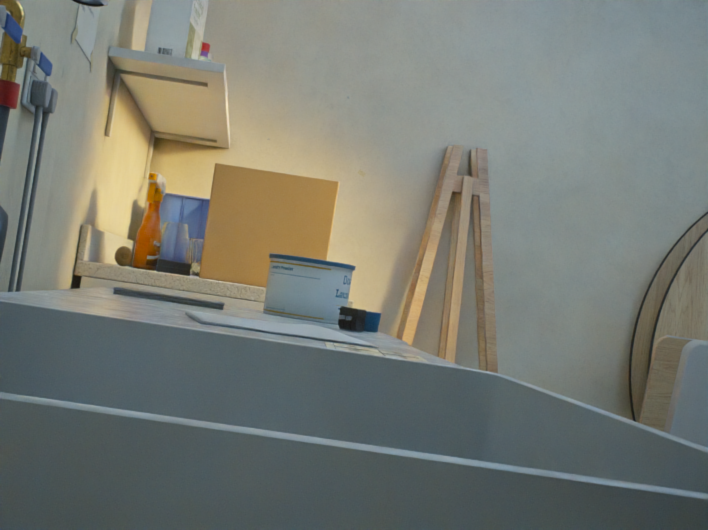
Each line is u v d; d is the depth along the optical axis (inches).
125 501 12.64
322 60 137.13
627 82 138.54
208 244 86.71
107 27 84.43
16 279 64.46
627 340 137.44
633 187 138.12
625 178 138.12
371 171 136.90
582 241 137.64
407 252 136.74
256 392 34.22
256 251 86.84
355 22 137.45
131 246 120.39
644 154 138.31
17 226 62.47
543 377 136.87
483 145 137.56
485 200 132.51
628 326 137.50
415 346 136.38
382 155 137.02
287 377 34.31
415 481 12.73
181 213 118.50
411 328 128.42
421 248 133.66
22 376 33.92
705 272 128.76
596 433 24.17
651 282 134.70
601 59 138.51
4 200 58.18
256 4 137.05
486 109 137.73
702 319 128.22
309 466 12.69
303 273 75.00
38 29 60.12
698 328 128.09
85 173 84.54
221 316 53.20
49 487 12.61
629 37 138.74
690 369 108.75
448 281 132.10
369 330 70.23
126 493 12.64
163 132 129.60
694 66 138.94
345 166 136.80
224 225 86.79
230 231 86.80
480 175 133.17
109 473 12.63
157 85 97.14
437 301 136.68
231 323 47.23
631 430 22.22
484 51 137.96
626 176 138.13
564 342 137.12
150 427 12.63
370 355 34.51
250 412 34.15
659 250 137.98
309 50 137.11
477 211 135.08
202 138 129.76
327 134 136.84
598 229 137.77
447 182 132.70
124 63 88.82
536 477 12.77
